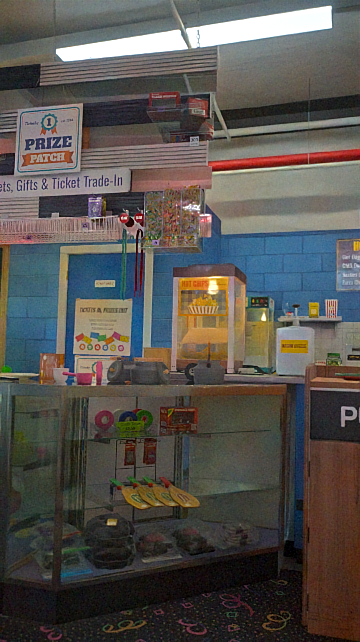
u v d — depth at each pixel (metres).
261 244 5.952
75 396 2.235
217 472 3.125
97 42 4.839
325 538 2.136
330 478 2.145
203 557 2.507
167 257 4.751
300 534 2.861
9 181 3.558
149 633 2.139
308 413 2.185
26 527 2.885
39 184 3.510
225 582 2.568
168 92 3.054
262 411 3.073
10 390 2.285
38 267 5.124
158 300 4.748
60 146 3.456
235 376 2.979
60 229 3.366
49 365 2.804
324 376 2.697
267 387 2.696
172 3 4.054
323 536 2.138
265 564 2.680
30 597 2.226
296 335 3.032
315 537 2.147
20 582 2.211
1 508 2.260
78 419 2.859
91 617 2.257
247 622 2.249
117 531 2.369
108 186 3.404
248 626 2.215
